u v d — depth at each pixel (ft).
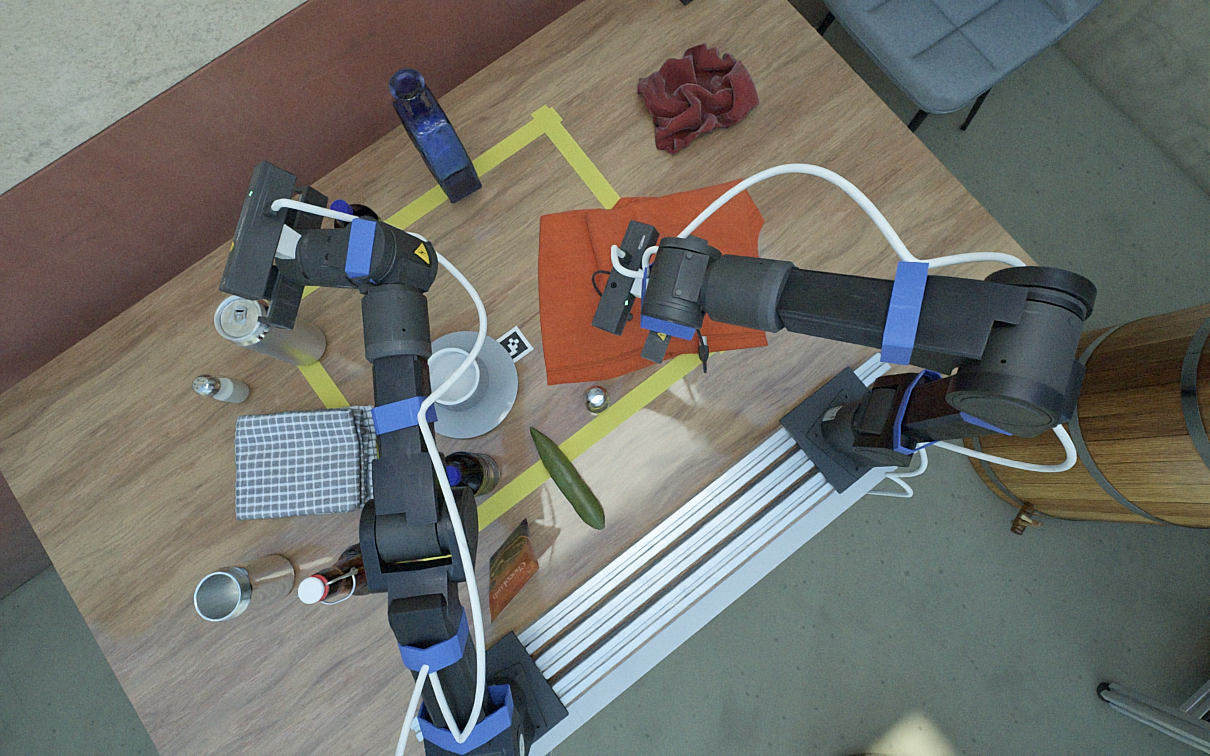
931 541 4.778
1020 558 4.744
